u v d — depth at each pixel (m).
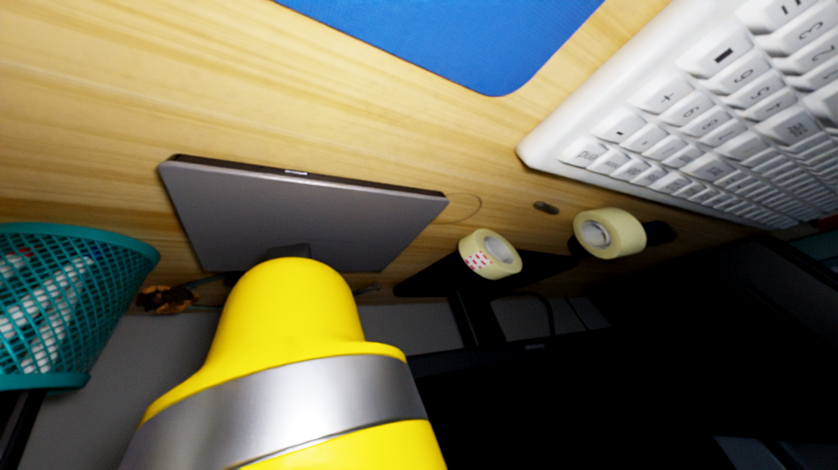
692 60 0.094
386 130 0.123
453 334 0.465
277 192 0.132
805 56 0.100
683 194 0.184
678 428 0.304
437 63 0.096
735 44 0.091
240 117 0.107
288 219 0.154
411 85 0.106
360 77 0.100
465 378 0.217
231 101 0.100
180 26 0.078
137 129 0.104
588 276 0.482
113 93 0.092
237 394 0.059
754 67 0.101
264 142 0.119
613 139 0.122
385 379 0.072
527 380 0.246
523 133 0.138
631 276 0.515
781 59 0.103
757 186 0.194
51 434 0.225
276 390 0.060
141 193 0.135
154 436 0.056
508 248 0.230
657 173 0.154
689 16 0.086
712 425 0.391
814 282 0.345
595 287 0.566
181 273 0.221
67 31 0.075
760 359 0.367
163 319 0.314
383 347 0.083
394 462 0.055
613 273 0.492
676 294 0.454
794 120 0.133
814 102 0.127
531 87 0.115
